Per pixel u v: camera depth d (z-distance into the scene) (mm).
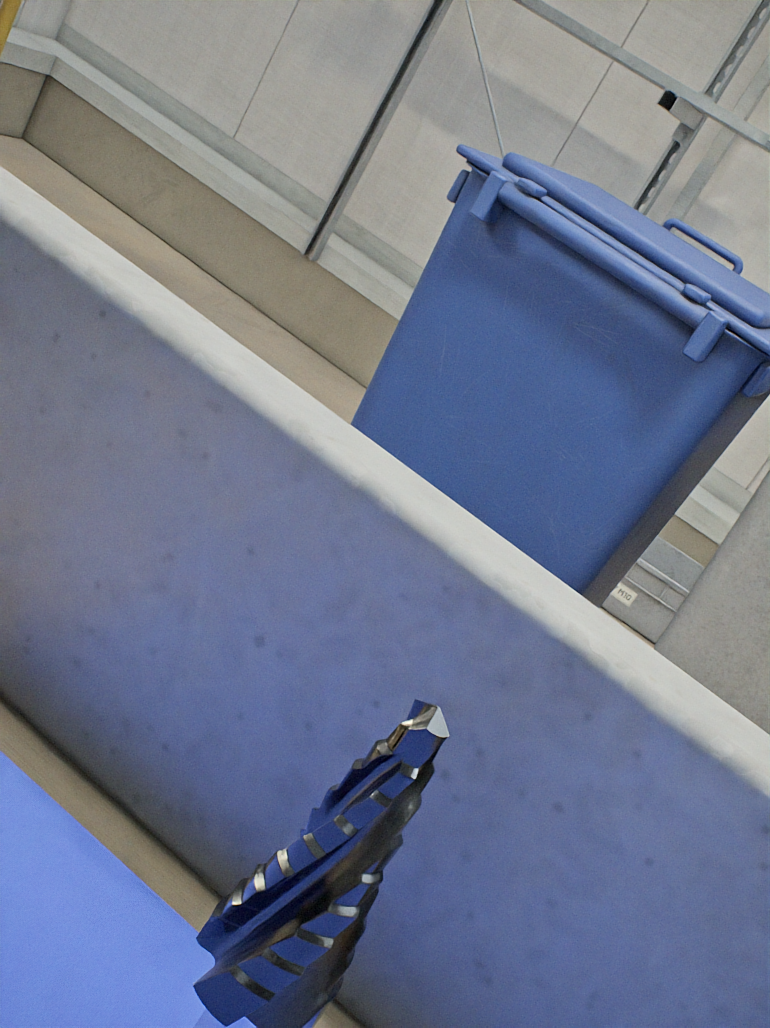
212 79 3964
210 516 199
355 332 3681
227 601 200
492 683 182
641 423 1608
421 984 196
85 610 213
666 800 174
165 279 3587
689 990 177
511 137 3581
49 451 211
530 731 181
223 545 199
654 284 1517
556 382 1649
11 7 2498
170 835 213
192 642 204
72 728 219
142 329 198
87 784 219
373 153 3557
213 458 197
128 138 3906
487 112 3599
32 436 212
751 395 1567
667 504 1833
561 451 1665
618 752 176
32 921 182
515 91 3554
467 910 190
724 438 1848
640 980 180
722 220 3370
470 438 1722
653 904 177
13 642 221
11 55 3805
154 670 209
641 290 1527
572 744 178
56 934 182
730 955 174
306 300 3733
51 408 209
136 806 215
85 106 3955
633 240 1595
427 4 3622
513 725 182
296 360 3580
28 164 3865
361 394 3628
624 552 1803
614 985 182
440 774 189
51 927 182
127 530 206
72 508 210
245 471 194
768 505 1559
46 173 3884
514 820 184
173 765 210
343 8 3735
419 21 3641
